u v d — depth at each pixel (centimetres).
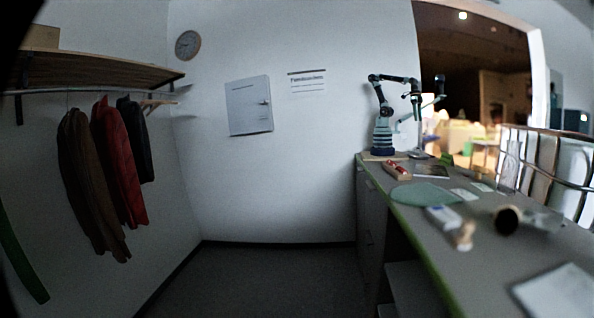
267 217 173.4
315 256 168.9
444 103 1274.5
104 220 53.3
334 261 160.1
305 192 162.6
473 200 51.0
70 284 43.9
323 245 178.9
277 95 137.9
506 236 30.1
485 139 530.1
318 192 161.9
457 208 47.9
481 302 19.3
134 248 100.6
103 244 65.7
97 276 64.4
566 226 25.5
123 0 59.8
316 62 127.9
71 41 36.4
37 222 31.6
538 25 81.5
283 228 176.1
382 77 108.7
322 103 138.2
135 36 85.4
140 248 106.3
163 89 131.5
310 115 141.7
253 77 125.5
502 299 18.2
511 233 30.3
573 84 91.9
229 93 130.1
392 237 66.7
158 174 133.5
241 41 123.7
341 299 119.6
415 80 91.9
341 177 156.3
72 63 33.6
